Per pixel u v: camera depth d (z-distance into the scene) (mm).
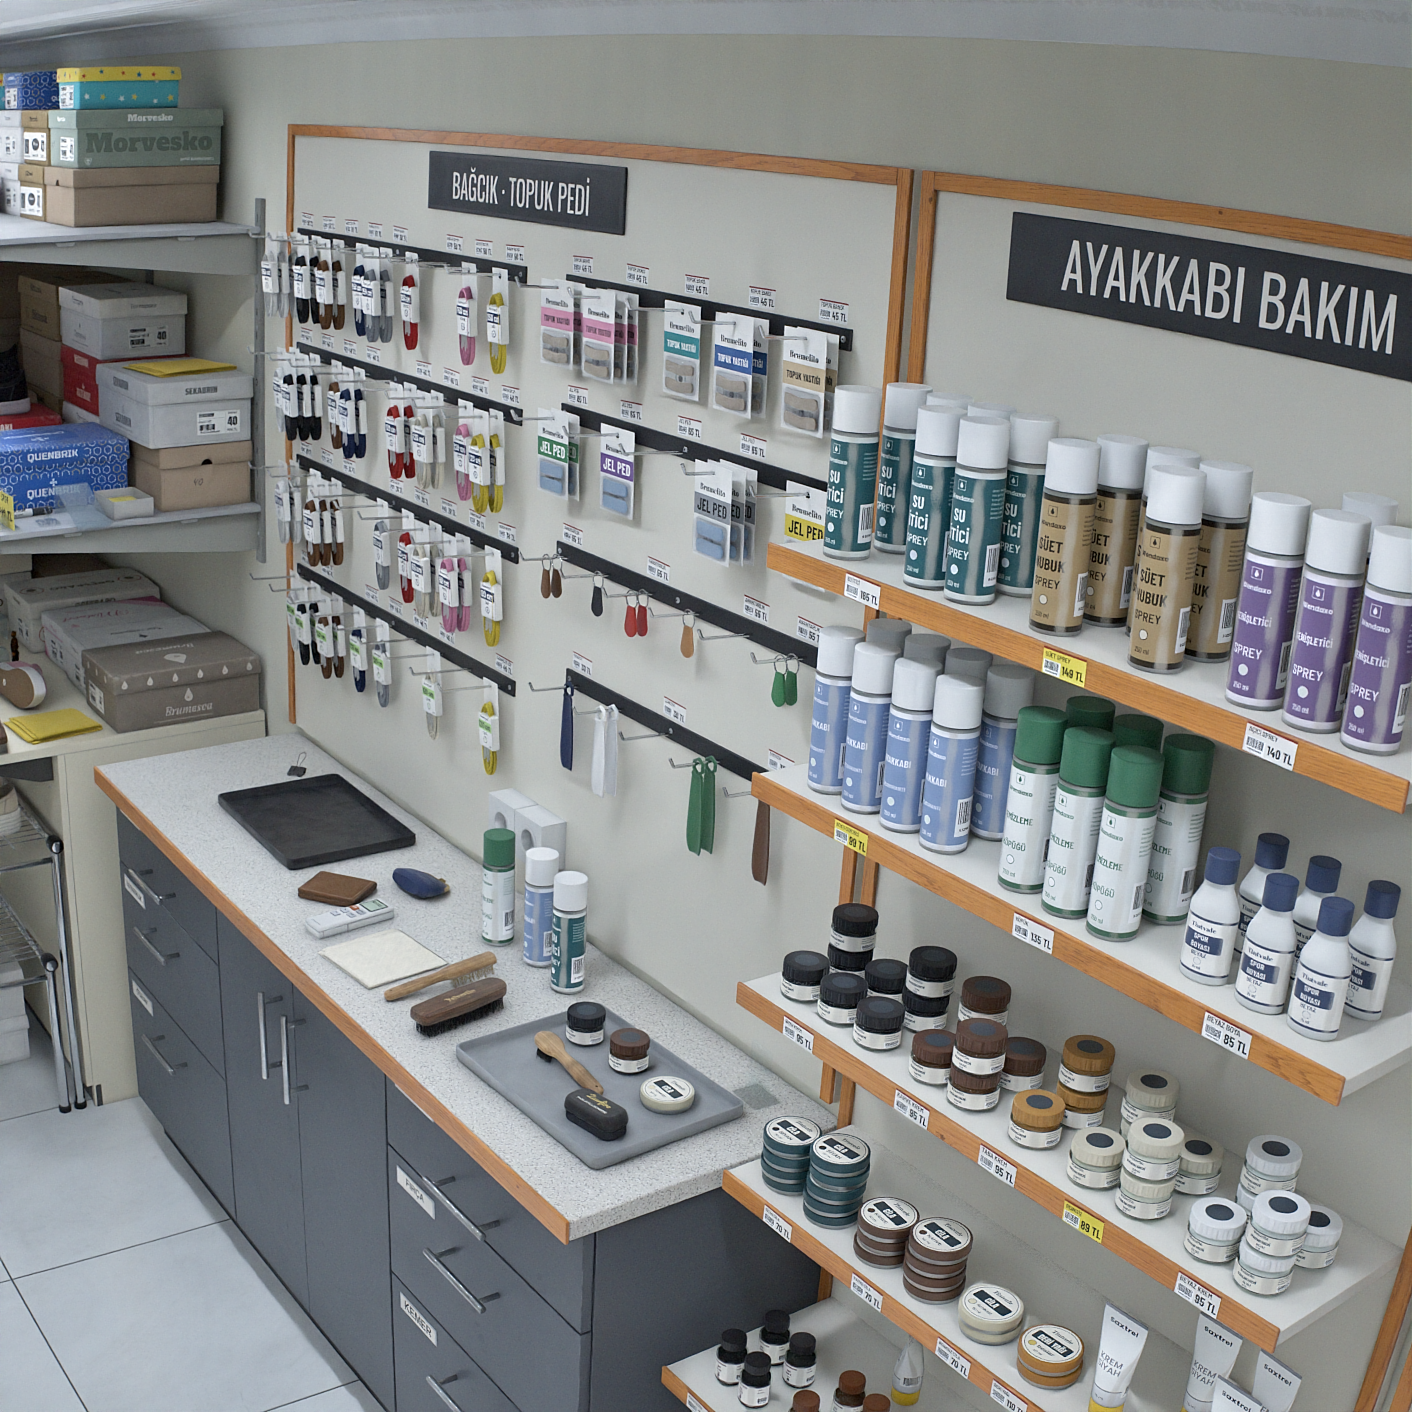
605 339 2534
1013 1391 1912
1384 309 1577
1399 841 1666
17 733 3755
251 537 3860
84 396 4081
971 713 1889
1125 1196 1767
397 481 3267
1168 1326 2008
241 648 3989
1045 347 1948
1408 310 1556
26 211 3863
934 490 1861
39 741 3725
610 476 2655
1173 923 1789
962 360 2057
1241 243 1706
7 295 4537
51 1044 4275
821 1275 2554
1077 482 1704
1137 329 1836
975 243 2006
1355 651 1469
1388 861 1680
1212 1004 1630
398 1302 2838
